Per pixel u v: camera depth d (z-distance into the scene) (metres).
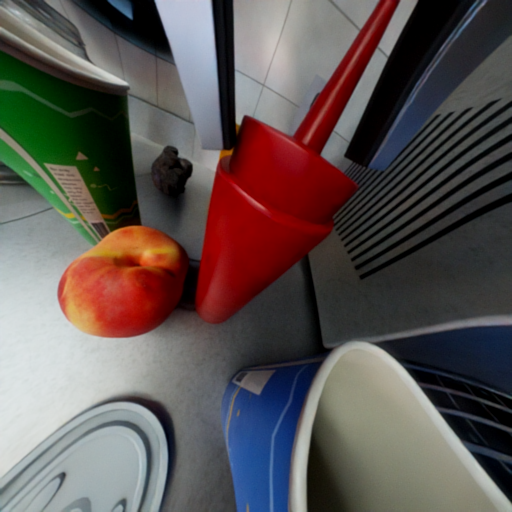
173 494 0.066
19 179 0.136
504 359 0.095
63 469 0.058
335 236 0.234
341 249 0.208
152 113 0.326
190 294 0.152
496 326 0.062
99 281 0.066
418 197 0.126
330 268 0.213
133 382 0.089
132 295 0.072
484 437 0.161
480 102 0.101
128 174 0.109
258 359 0.137
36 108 0.051
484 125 0.093
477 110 0.100
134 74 0.278
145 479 0.063
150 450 0.070
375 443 0.054
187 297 0.149
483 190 0.082
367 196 0.197
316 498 0.055
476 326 0.067
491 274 0.068
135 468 0.064
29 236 0.112
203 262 0.070
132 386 0.087
